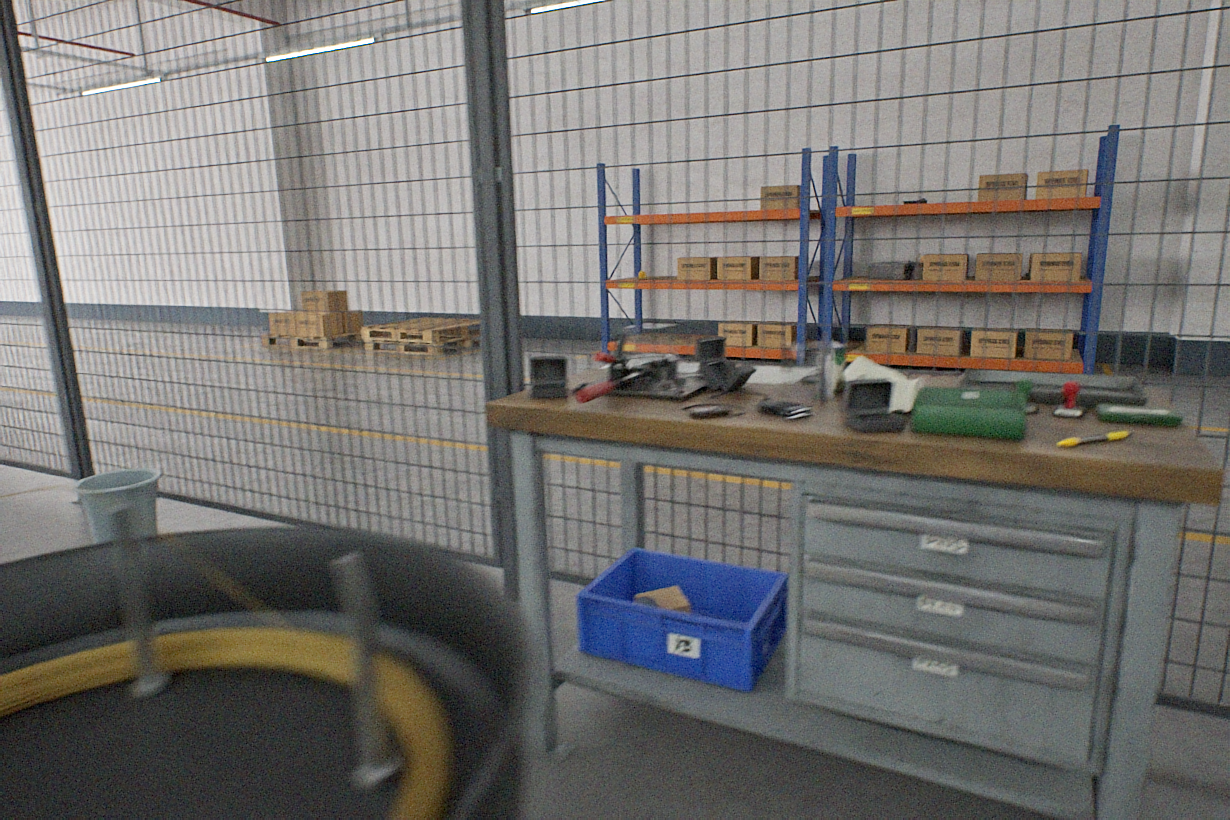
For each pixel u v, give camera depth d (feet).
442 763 1.854
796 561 4.518
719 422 4.436
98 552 2.544
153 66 36.371
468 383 20.583
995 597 3.960
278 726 2.155
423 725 1.982
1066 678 3.881
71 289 43.041
